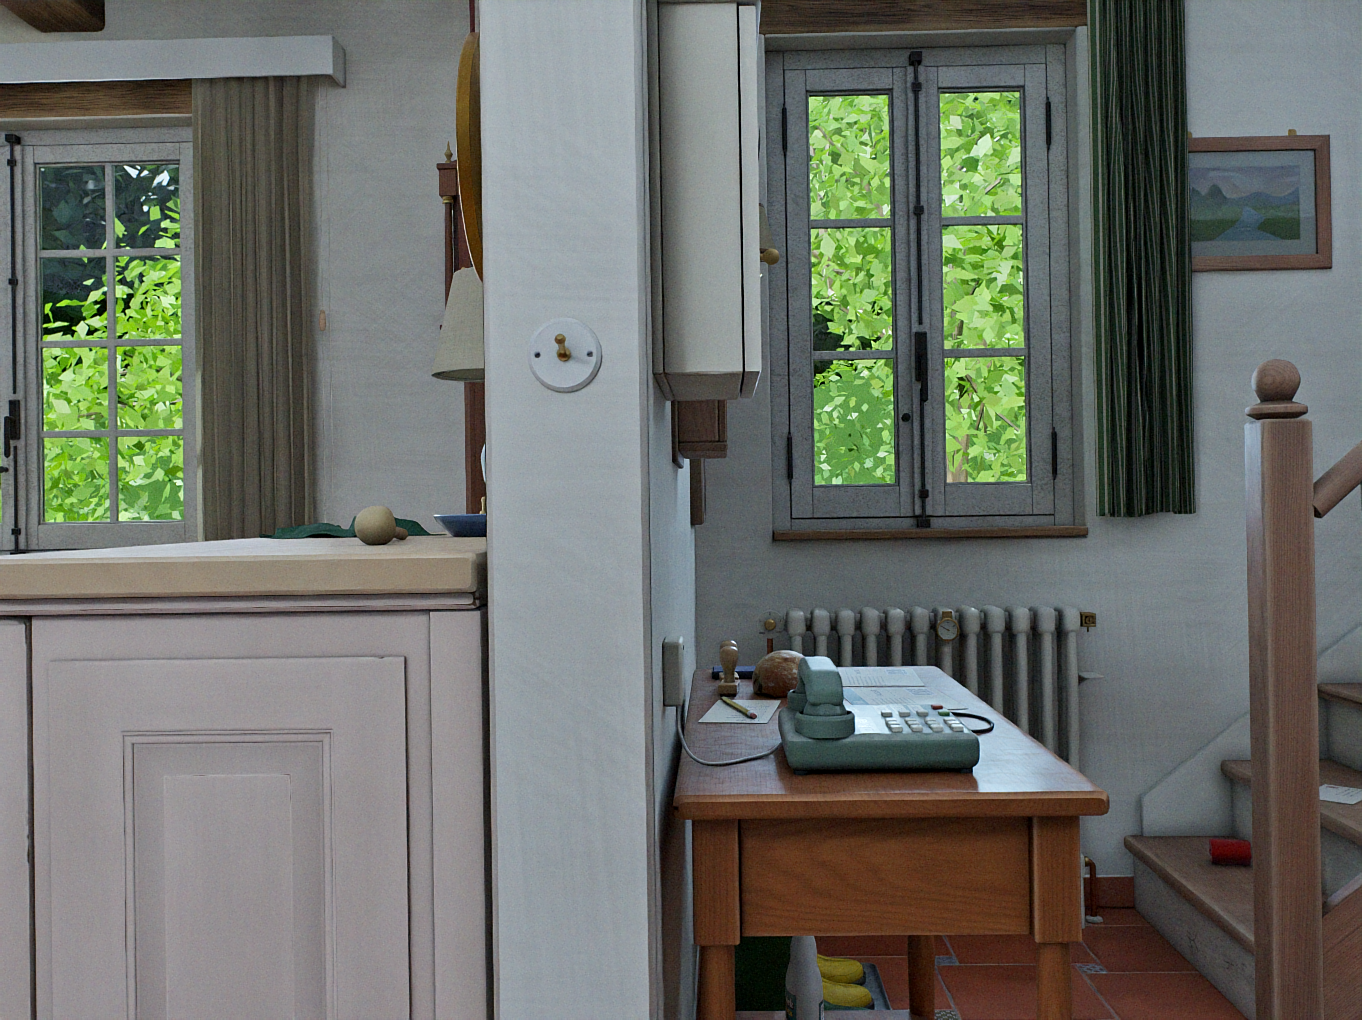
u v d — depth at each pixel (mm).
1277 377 2310
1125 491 3173
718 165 1270
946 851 1280
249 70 3935
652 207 1271
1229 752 3253
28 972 1246
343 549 1368
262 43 3934
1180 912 2943
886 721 1387
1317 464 3289
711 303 1269
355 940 1236
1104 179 3213
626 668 1178
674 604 1773
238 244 3997
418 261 4055
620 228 1181
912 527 3414
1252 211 3292
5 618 1252
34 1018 1250
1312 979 2291
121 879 1242
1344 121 3293
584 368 1174
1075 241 3353
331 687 1239
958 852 1280
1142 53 3191
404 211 4057
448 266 3769
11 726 1245
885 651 3313
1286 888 2293
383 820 1236
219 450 3971
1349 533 3286
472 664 1234
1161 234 3218
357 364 4058
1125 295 3173
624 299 1180
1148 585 3297
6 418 4103
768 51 3432
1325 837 2746
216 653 1247
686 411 1759
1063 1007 1269
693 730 1612
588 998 1177
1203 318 3299
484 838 1235
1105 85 3230
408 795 1241
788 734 1360
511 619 1181
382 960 1235
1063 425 3406
